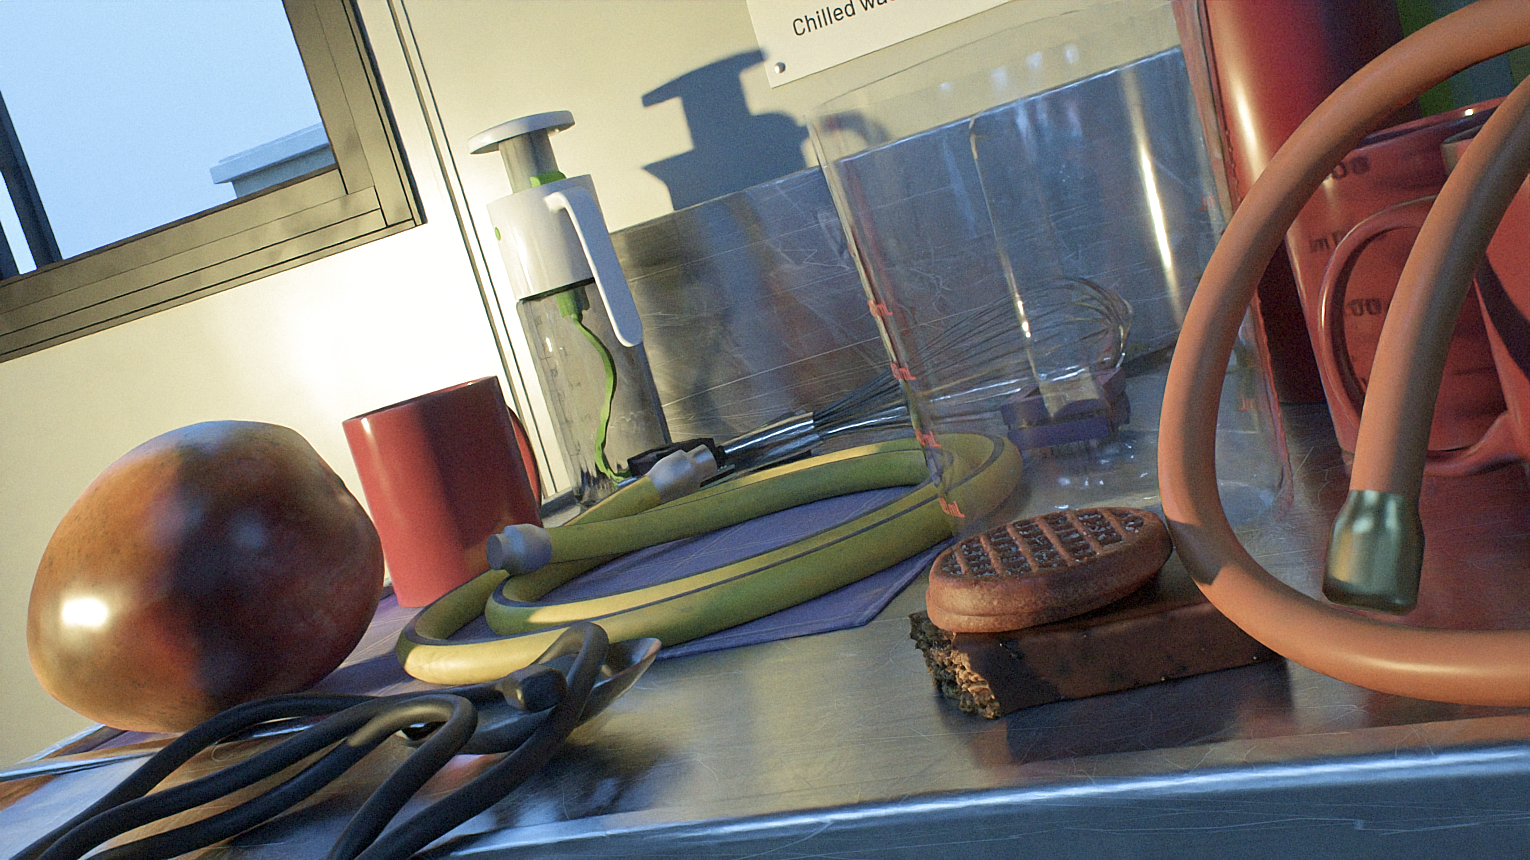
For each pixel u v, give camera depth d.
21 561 1.393
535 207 0.974
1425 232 0.369
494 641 0.588
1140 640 0.387
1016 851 0.328
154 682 0.624
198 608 0.610
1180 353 0.421
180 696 0.628
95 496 0.643
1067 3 0.936
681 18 1.038
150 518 0.619
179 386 1.282
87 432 1.332
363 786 0.516
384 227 1.165
